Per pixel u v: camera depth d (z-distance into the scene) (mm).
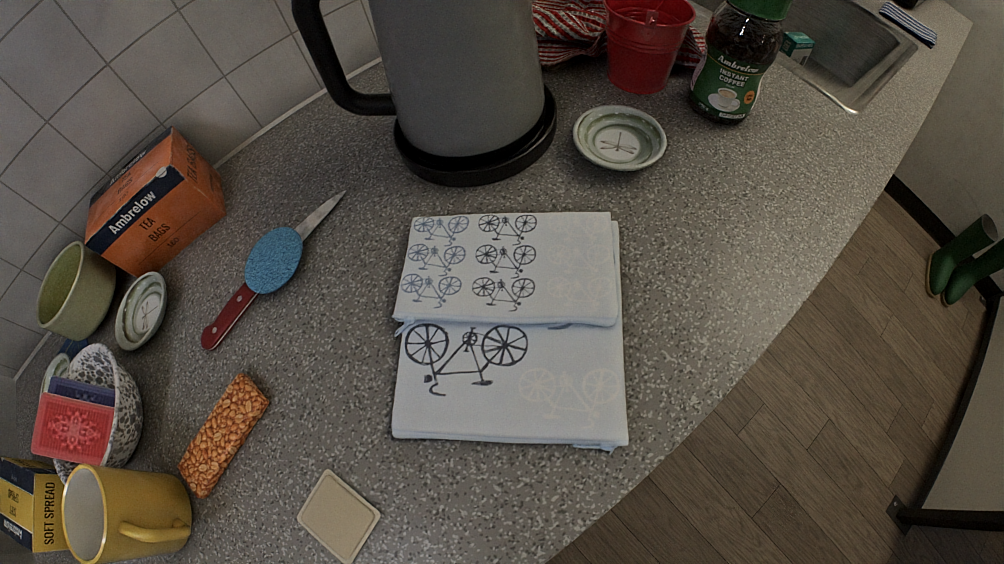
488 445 269
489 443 269
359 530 235
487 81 279
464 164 348
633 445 268
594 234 320
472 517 247
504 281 308
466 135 317
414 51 245
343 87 305
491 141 330
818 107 427
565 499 253
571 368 281
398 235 343
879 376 1149
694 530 985
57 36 152
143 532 161
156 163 275
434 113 295
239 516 237
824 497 995
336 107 429
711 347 297
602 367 280
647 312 310
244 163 397
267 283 306
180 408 271
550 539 241
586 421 264
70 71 183
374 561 231
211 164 391
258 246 322
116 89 236
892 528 924
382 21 230
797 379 1161
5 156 162
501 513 249
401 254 335
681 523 996
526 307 296
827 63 742
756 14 275
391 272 327
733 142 391
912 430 1057
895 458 1023
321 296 319
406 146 368
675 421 274
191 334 303
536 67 315
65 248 268
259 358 294
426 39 236
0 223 184
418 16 220
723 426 1110
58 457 177
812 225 346
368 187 369
